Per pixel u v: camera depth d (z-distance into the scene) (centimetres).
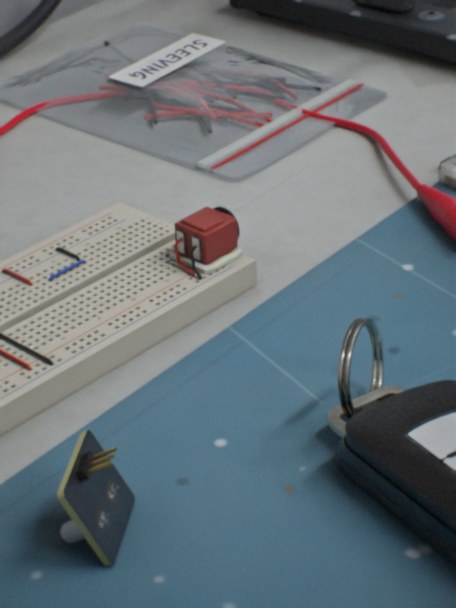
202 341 42.6
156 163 52.0
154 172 51.5
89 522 34.2
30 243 47.7
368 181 50.4
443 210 46.7
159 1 64.9
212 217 44.3
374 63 58.6
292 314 43.3
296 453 37.9
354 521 35.6
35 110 55.6
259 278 45.4
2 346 41.3
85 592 33.9
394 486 35.3
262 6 62.0
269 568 34.3
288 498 36.4
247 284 44.7
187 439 38.5
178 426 39.0
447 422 36.3
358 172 51.0
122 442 38.5
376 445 35.8
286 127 53.6
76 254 45.2
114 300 43.0
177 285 43.6
